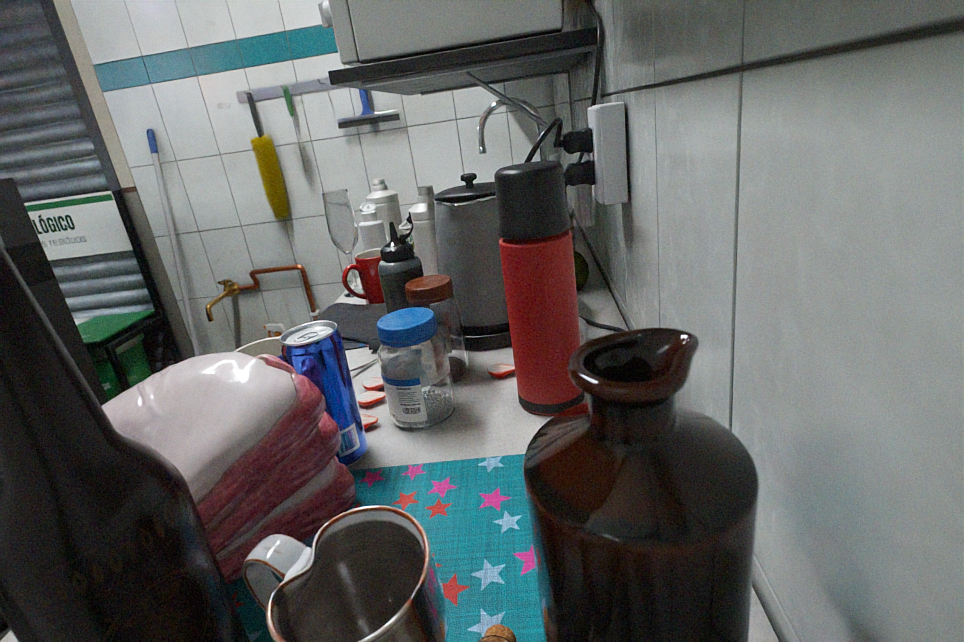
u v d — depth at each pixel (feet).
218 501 1.132
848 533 0.737
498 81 3.991
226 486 1.139
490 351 2.433
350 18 2.631
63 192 7.434
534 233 1.626
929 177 0.520
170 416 1.171
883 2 0.561
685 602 0.644
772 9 0.801
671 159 1.450
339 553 1.019
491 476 1.580
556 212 1.629
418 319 1.827
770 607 1.058
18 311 0.672
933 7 0.495
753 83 0.892
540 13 2.546
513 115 6.538
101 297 7.988
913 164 0.540
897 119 0.556
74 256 7.634
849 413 0.704
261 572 0.994
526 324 1.749
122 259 7.765
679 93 1.315
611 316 2.624
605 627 0.689
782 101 0.799
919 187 0.535
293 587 0.900
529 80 6.384
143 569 0.743
